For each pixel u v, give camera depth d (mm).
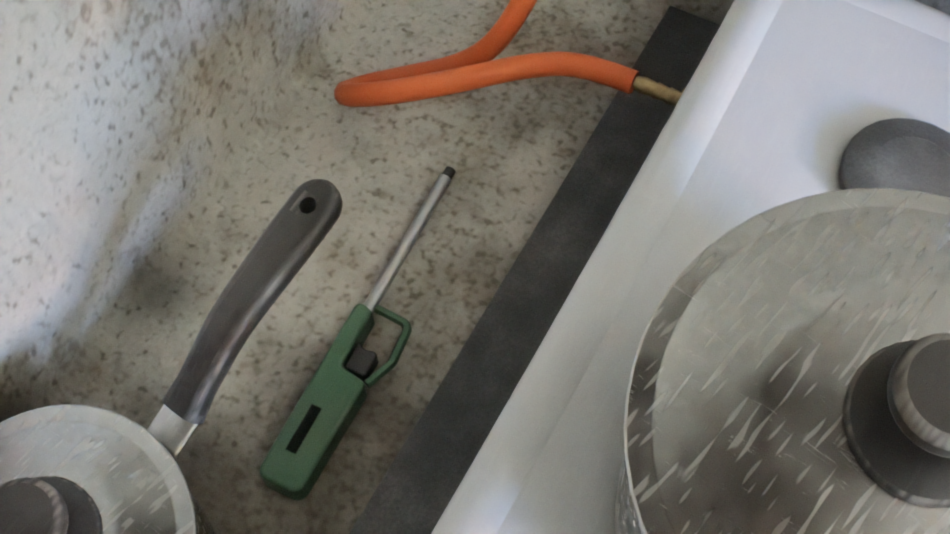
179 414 553
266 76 729
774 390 374
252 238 711
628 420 383
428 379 660
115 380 664
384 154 740
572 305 526
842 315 387
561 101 758
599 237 681
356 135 748
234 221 717
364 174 732
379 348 671
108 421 546
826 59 596
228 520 620
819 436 365
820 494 355
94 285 647
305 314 683
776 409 371
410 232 694
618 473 485
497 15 798
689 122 573
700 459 370
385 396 655
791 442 365
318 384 639
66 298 626
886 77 589
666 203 550
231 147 727
